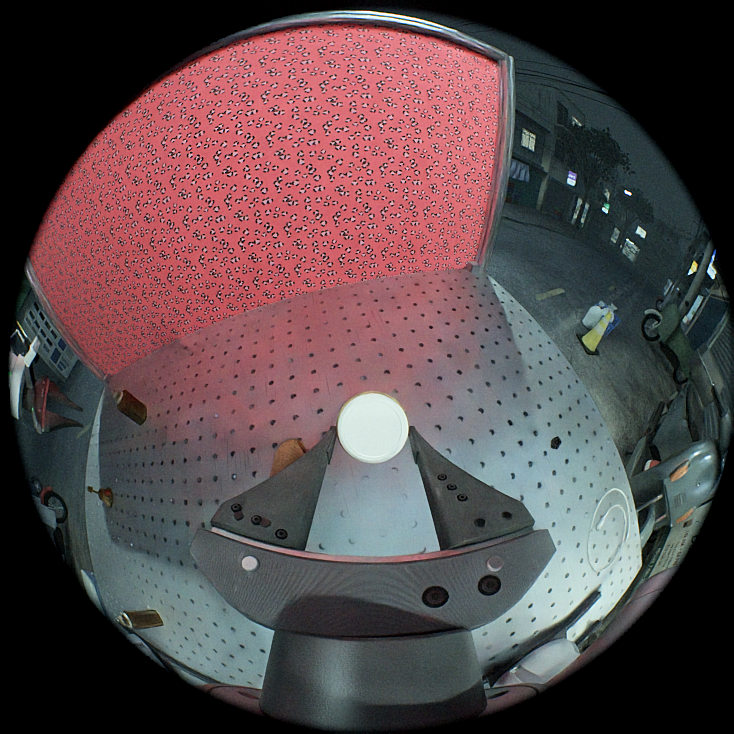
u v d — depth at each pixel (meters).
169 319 0.508
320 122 0.250
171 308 0.485
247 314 0.616
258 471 0.341
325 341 0.524
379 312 0.581
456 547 0.055
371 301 0.612
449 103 0.219
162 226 0.286
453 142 0.335
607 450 0.294
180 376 0.479
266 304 0.636
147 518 0.225
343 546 0.268
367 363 0.480
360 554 0.259
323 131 0.274
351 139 0.309
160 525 0.228
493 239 0.604
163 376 0.482
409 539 0.272
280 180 0.354
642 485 0.326
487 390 0.428
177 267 0.402
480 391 0.427
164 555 0.183
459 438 0.371
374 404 0.132
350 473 0.344
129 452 0.318
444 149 0.356
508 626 0.122
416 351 0.496
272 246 0.494
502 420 0.385
